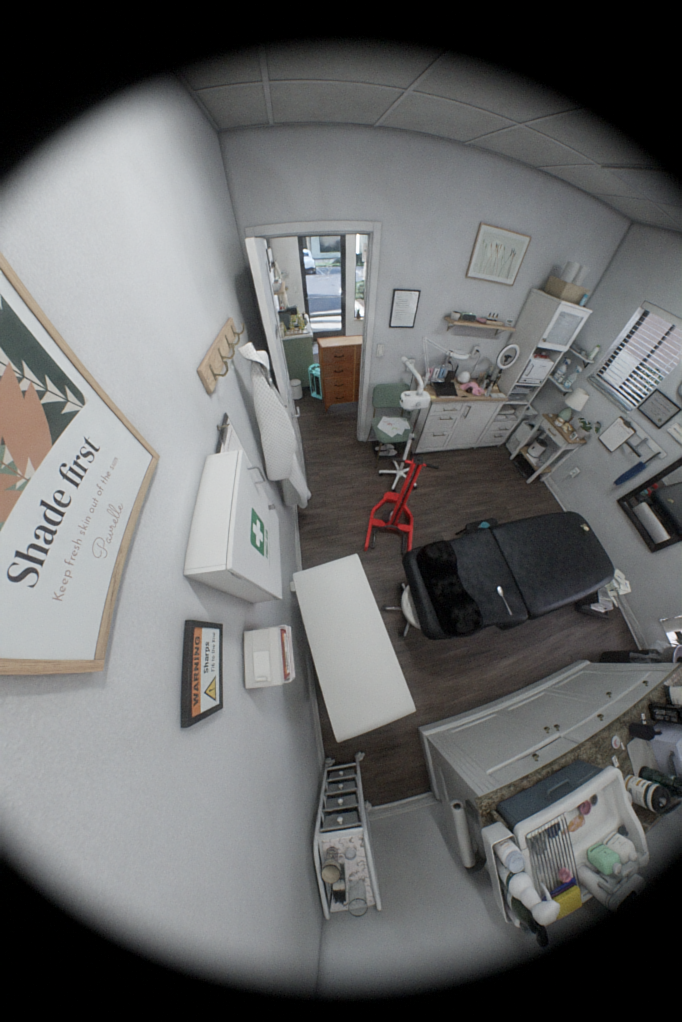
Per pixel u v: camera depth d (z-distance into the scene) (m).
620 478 1.597
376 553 2.097
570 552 1.354
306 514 2.320
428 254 1.249
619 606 1.709
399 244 1.188
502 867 0.370
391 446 2.780
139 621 0.286
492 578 1.287
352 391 2.995
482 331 1.797
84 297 0.203
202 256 0.569
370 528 2.137
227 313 0.829
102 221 0.196
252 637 0.631
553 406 2.232
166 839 0.182
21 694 0.115
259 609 0.835
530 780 0.603
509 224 1.040
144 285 0.323
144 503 0.340
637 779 0.482
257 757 0.515
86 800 0.126
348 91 0.377
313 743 1.196
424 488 2.486
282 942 0.238
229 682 0.499
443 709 1.436
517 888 0.295
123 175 0.201
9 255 0.099
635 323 1.209
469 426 2.399
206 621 0.470
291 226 1.027
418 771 1.228
